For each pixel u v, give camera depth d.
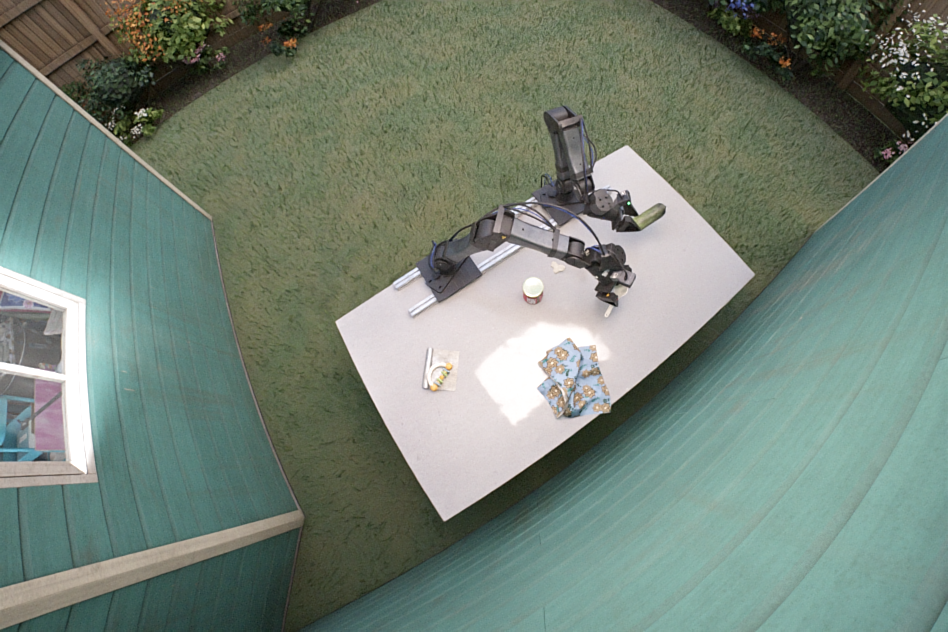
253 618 1.102
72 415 0.725
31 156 0.897
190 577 0.834
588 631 0.349
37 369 0.676
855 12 2.064
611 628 0.330
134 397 1.011
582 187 1.189
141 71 2.621
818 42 2.368
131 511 0.748
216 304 1.966
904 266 0.564
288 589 1.392
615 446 1.390
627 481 0.862
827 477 0.312
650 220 1.233
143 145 2.878
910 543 0.168
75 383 0.787
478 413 1.145
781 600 0.219
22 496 0.483
